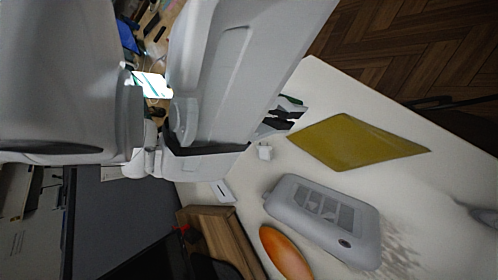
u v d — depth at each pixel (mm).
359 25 775
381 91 688
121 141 62
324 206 304
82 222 423
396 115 286
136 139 77
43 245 1699
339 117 339
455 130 355
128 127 72
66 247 371
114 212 490
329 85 363
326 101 362
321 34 885
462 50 564
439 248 237
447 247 232
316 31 65
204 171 129
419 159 261
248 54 68
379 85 695
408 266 253
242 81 76
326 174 342
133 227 497
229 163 125
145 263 294
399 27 680
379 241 239
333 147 327
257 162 455
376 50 719
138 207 551
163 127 121
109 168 577
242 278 349
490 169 219
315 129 360
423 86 611
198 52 56
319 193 324
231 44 66
